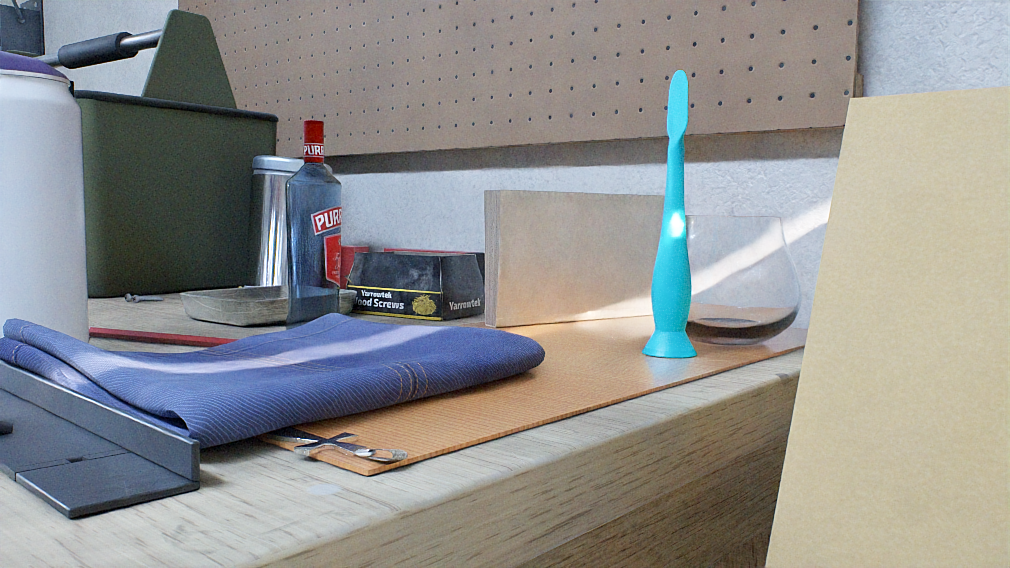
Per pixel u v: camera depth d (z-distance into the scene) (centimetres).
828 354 24.2
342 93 99.8
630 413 37.6
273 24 108.3
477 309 72.9
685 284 51.2
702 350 54.2
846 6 60.8
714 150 71.2
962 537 20.8
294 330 52.7
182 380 33.0
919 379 22.5
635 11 72.5
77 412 32.7
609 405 39.1
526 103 81.2
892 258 23.8
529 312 65.1
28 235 46.4
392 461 29.0
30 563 20.8
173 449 27.1
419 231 96.2
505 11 82.2
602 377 44.6
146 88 84.0
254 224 87.5
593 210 67.6
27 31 162.0
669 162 51.3
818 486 23.3
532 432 34.1
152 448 28.2
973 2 57.7
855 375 23.5
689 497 48.1
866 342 23.6
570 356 51.1
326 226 58.6
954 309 22.4
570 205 66.1
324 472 28.4
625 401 40.0
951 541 21.0
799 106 63.6
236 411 29.8
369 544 24.2
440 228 93.9
